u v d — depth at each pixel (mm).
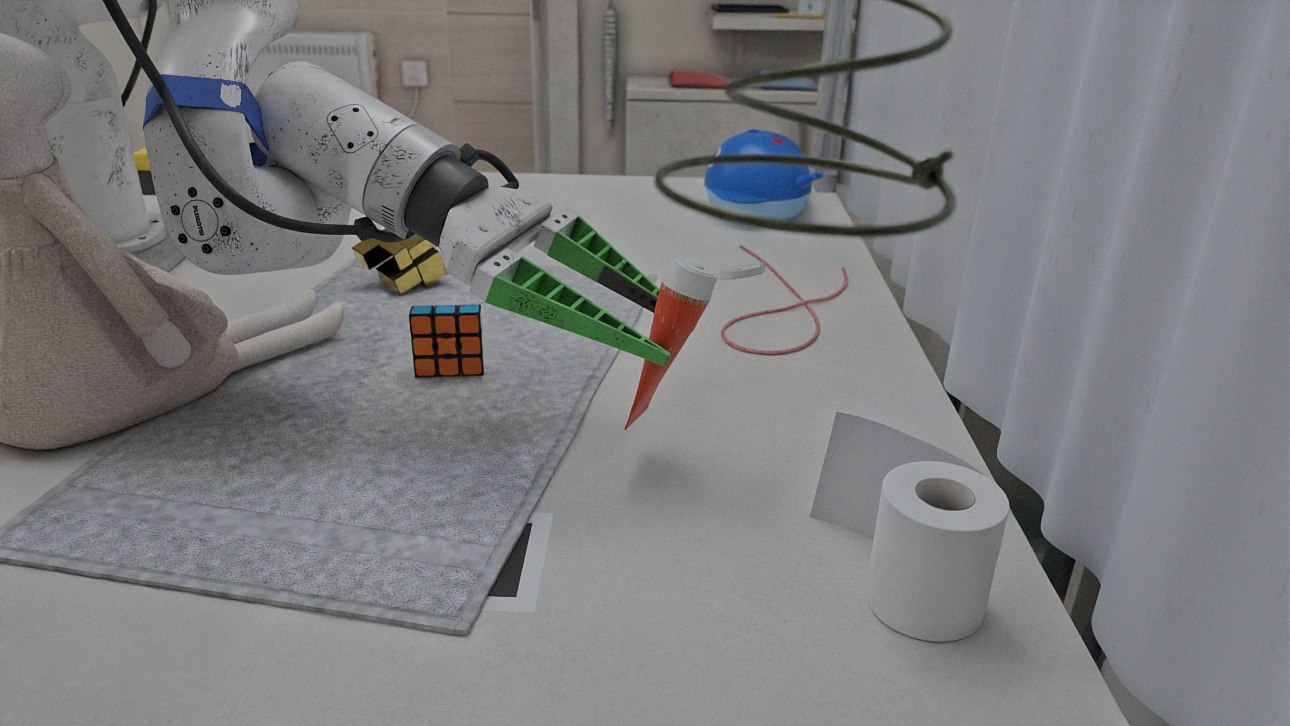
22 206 652
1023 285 707
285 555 592
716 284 1007
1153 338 530
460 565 586
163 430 719
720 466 698
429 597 560
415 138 655
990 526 510
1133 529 509
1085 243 603
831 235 252
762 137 1166
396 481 665
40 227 660
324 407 754
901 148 1032
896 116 1030
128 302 679
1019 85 683
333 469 677
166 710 487
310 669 514
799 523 639
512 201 685
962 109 830
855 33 1257
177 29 649
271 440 709
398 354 838
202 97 617
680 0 2027
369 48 3411
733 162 330
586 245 707
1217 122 475
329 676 510
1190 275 497
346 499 645
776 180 1145
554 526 630
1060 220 621
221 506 635
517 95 3599
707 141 2023
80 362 682
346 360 826
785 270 1046
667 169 303
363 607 552
